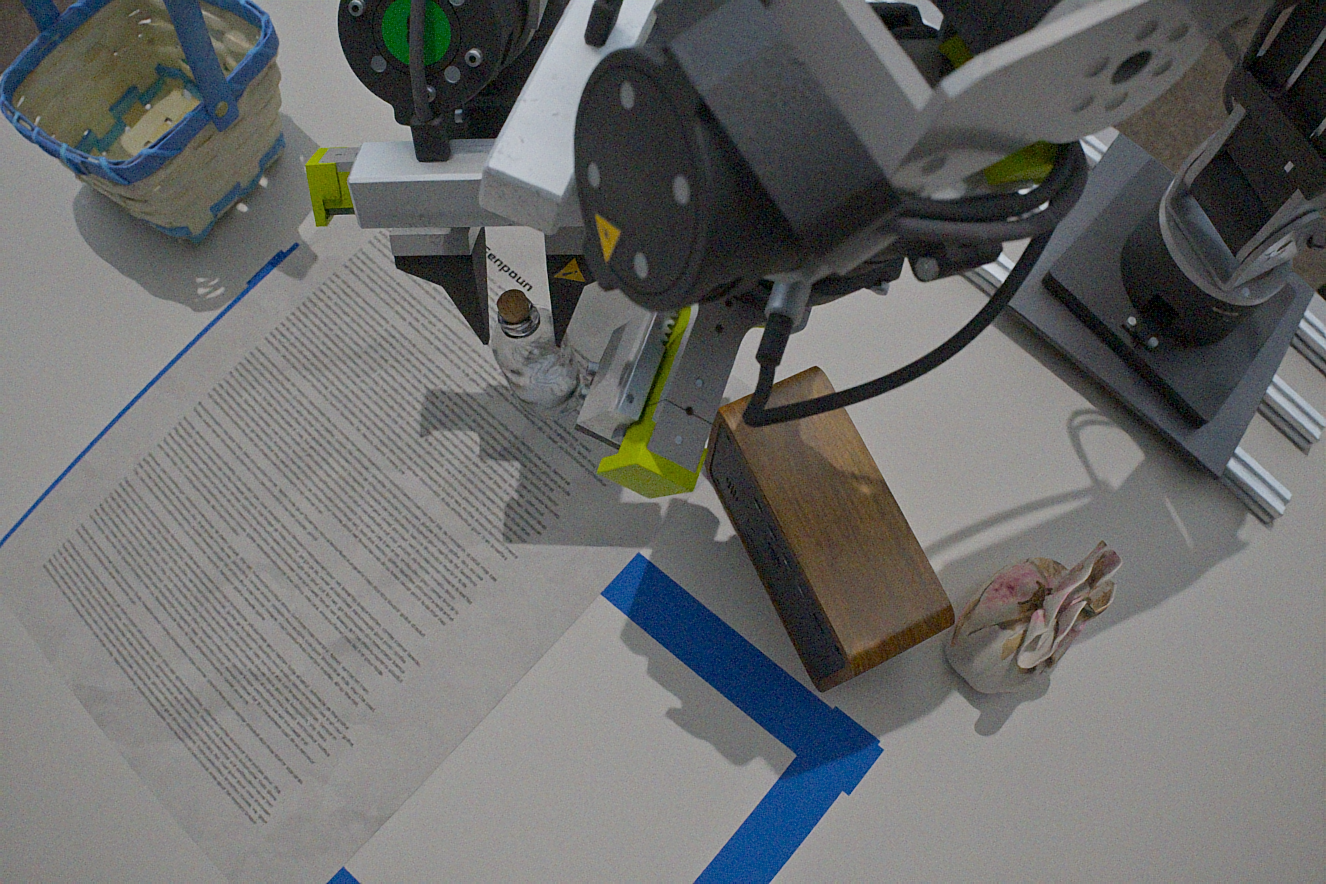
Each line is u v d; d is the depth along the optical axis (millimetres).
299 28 709
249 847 513
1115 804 527
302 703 542
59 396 604
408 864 514
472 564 572
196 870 507
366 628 558
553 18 389
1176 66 205
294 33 708
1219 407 569
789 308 288
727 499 572
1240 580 573
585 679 551
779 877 515
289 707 541
